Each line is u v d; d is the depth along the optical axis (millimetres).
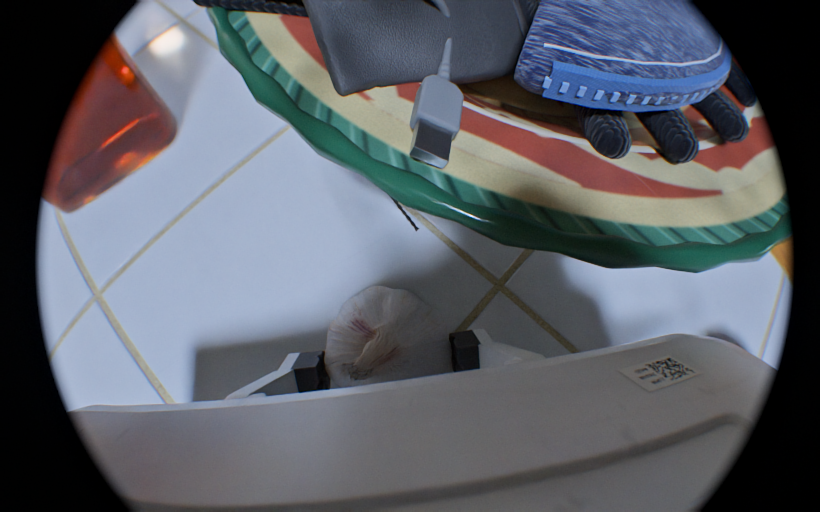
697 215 107
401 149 108
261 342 152
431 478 54
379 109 115
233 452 63
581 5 100
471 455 58
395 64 118
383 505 51
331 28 108
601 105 109
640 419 60
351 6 107
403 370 112
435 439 63
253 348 151
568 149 118
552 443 58
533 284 167
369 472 56
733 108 112
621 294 168
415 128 103
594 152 119
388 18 111
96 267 158
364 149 105
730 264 177
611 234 101
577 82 103
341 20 108
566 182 110
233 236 167
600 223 103
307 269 164
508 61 138
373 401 78
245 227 169
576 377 77
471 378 83
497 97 184
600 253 95
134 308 153
